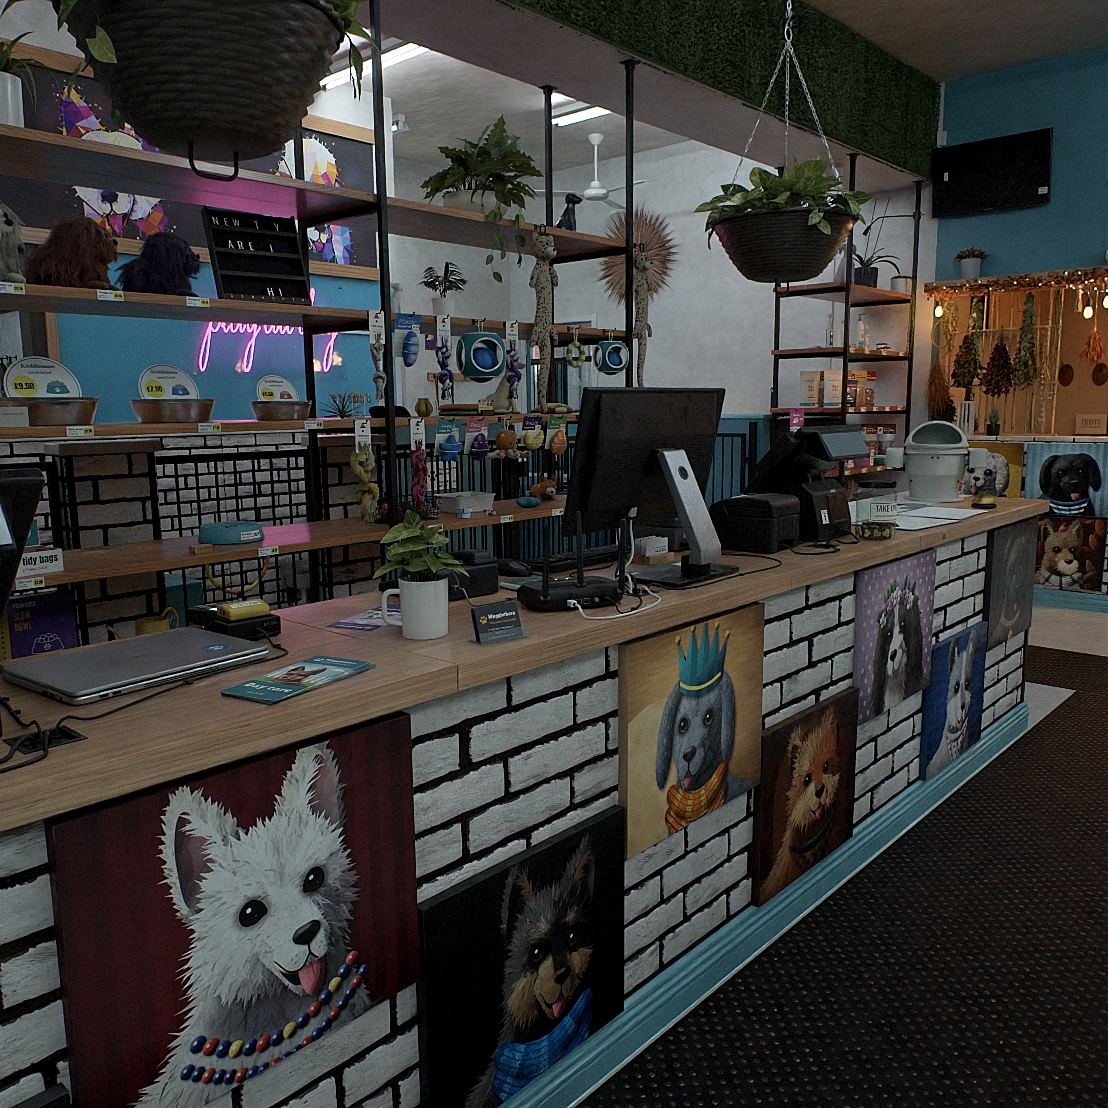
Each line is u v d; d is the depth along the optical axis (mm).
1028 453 6172
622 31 3924
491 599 1963
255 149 1257
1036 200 5905
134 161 2617
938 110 6269
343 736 1345
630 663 1831
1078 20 5249
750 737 2204
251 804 1247
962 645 3209
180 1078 1210
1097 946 2350
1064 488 6055
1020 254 6079
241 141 1218
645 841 1929
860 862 2760
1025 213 6030
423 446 3385
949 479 3699
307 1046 1382
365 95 6303
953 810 3137
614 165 8102
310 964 1342
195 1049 1221
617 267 8155
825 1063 1947
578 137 7459
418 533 1618
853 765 2647
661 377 8049
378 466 3917
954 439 3825
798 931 2432
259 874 1266
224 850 1224
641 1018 1986
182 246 2844
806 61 5009
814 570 2332
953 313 6756
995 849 2862
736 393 7585
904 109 5975
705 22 4319
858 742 2715
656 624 1862
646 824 1925
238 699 1312
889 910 2526
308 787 1310
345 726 1332
